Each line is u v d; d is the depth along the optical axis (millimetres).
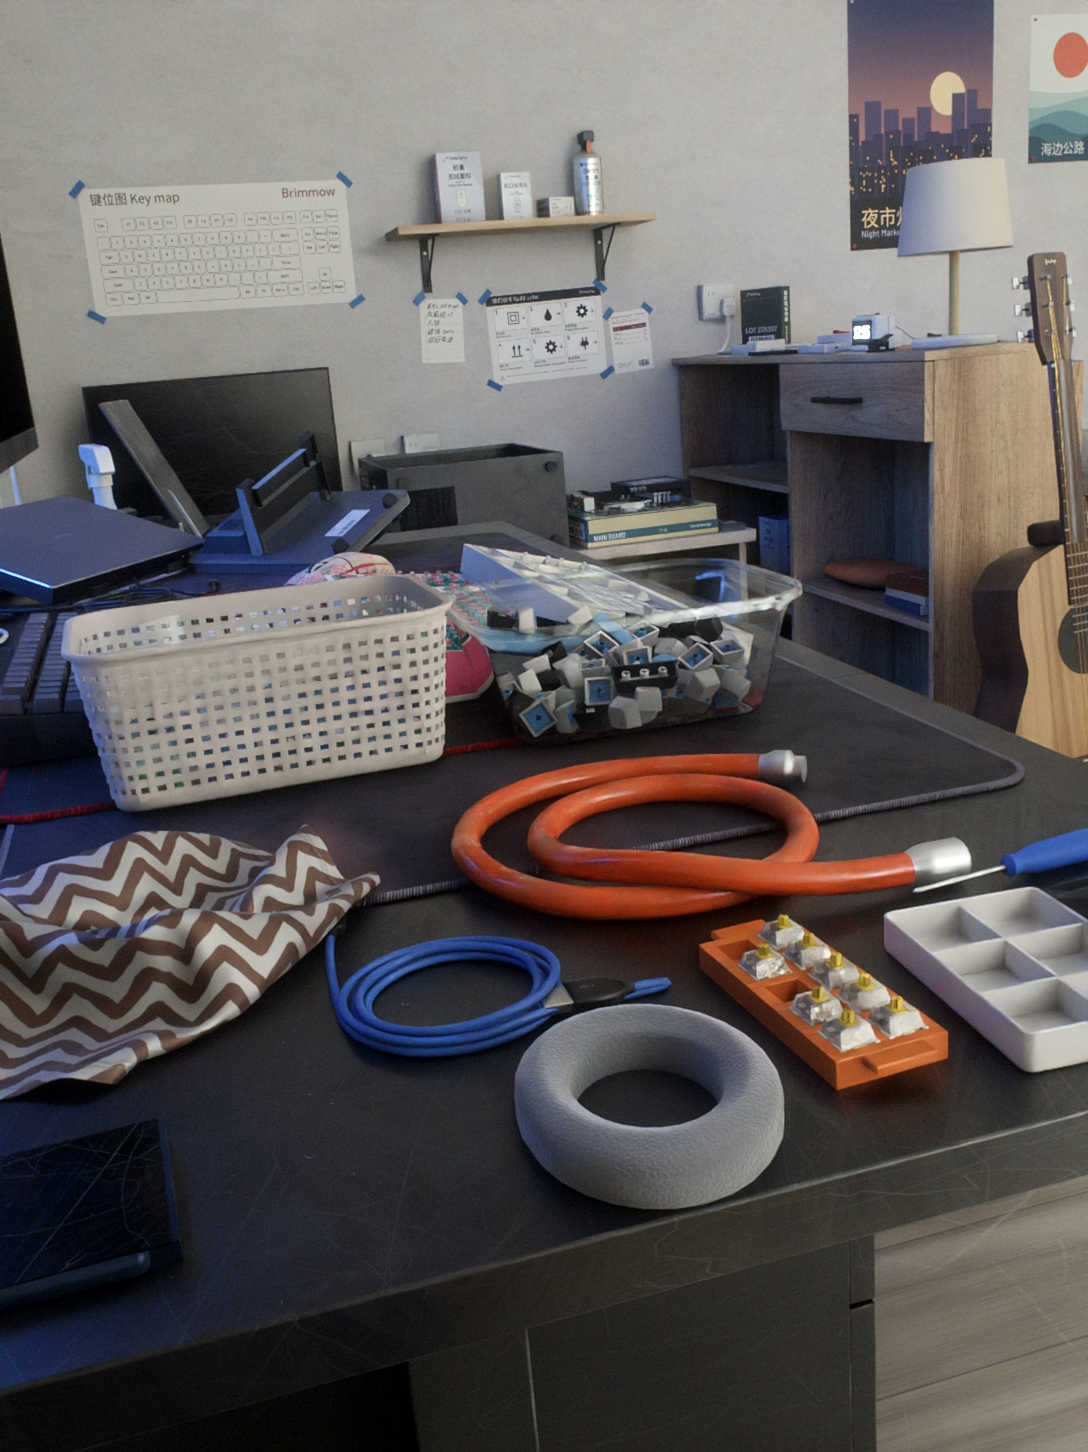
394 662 782
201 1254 391
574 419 3384
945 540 2396
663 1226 390
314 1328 365
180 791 768
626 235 3304
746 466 3398
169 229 3011
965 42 3423
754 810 702
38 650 1046
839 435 2902
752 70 3290
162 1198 404
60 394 3034
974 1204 422
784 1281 757
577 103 3193
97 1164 424
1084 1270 1411
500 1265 377
